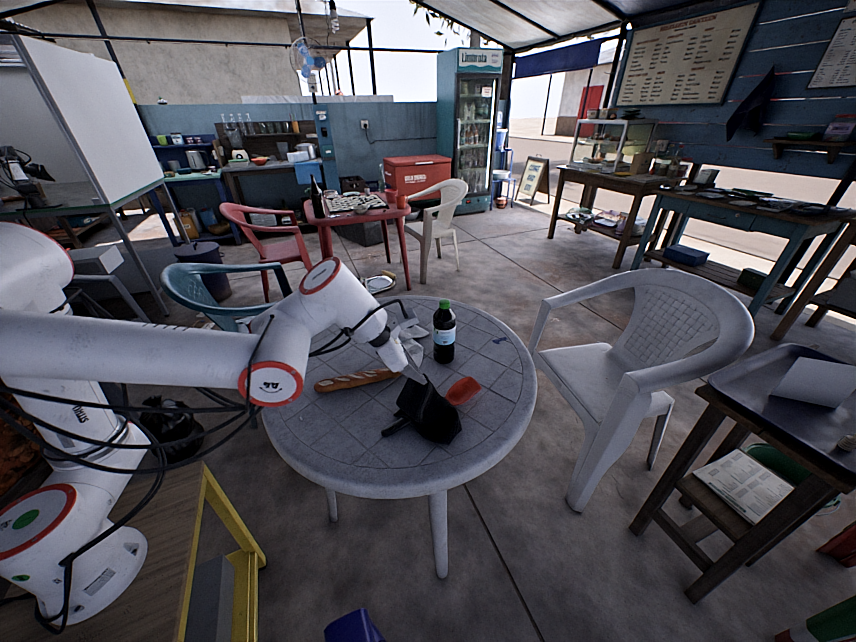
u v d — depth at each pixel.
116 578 0.598
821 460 0.646
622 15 3.019
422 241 2.795
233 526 0.961
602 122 3.042
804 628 0.885
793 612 1.009
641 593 1.052
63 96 1.866
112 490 0.615
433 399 0.816
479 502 1.302
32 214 1.996
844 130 1.952
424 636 0.976
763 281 2.223
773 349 0.898
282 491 1.357
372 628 0.541
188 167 3.776
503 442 0.728
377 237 3.821
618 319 2.391
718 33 2.468
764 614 1.006
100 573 0.580
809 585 1.064
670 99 2.853
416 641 0.968
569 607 1.026
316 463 0.693
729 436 1.070
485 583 1.081
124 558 0.615
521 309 2.538
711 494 0.951
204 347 0.404
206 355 0.401
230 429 1.630
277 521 1.258
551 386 1.833
